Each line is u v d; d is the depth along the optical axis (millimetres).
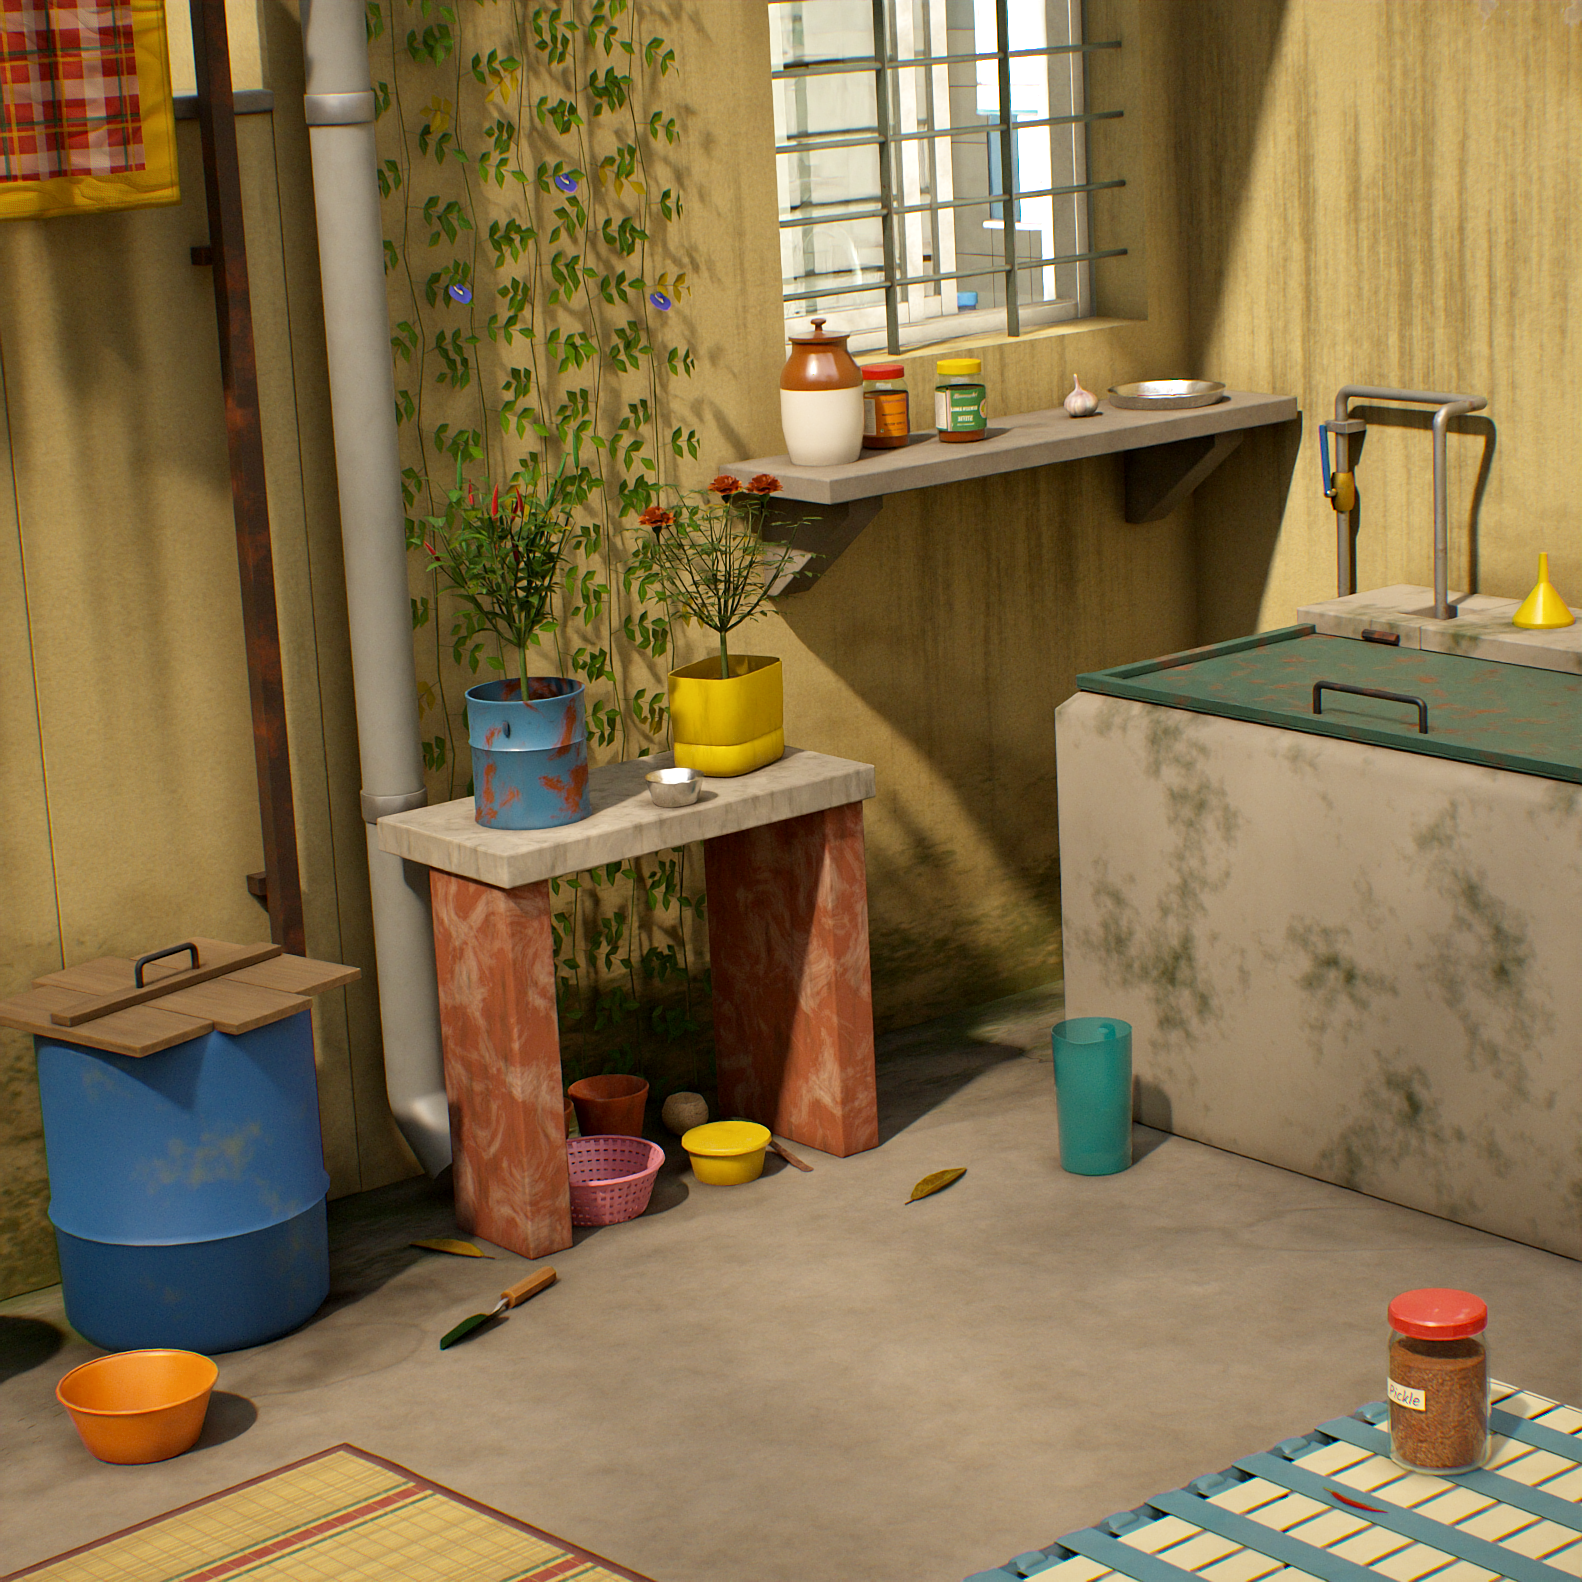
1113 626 6253
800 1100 5512
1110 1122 5312
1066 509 6140
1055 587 6151
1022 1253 5041
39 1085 4857
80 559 4965
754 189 5612
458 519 5353
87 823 5034
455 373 5274
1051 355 6065
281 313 5109
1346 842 5090
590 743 5571
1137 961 5474
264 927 5244
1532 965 4865
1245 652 5675
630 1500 4320
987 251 9785
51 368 4894
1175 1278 4921
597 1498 4330
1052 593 6148
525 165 5334
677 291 5501
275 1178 4816
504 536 5130
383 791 5230
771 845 5448
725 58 5539
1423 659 5557
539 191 5357
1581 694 5266
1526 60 5591
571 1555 4176
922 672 5986
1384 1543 3187
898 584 5924
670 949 5701
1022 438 5752
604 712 5579
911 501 5915
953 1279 4959
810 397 5543
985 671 6077
